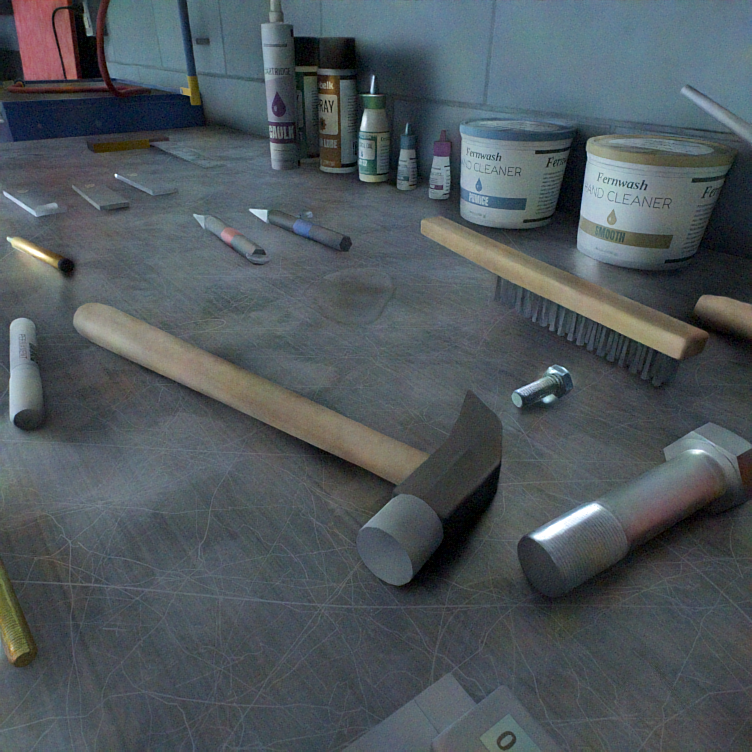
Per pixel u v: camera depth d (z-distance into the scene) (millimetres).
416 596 235
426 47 853
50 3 1998
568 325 444
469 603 232
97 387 371
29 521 269
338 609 229
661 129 632
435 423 341
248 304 488
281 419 315
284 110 927
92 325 403
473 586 240
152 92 1569
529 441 326
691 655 214
